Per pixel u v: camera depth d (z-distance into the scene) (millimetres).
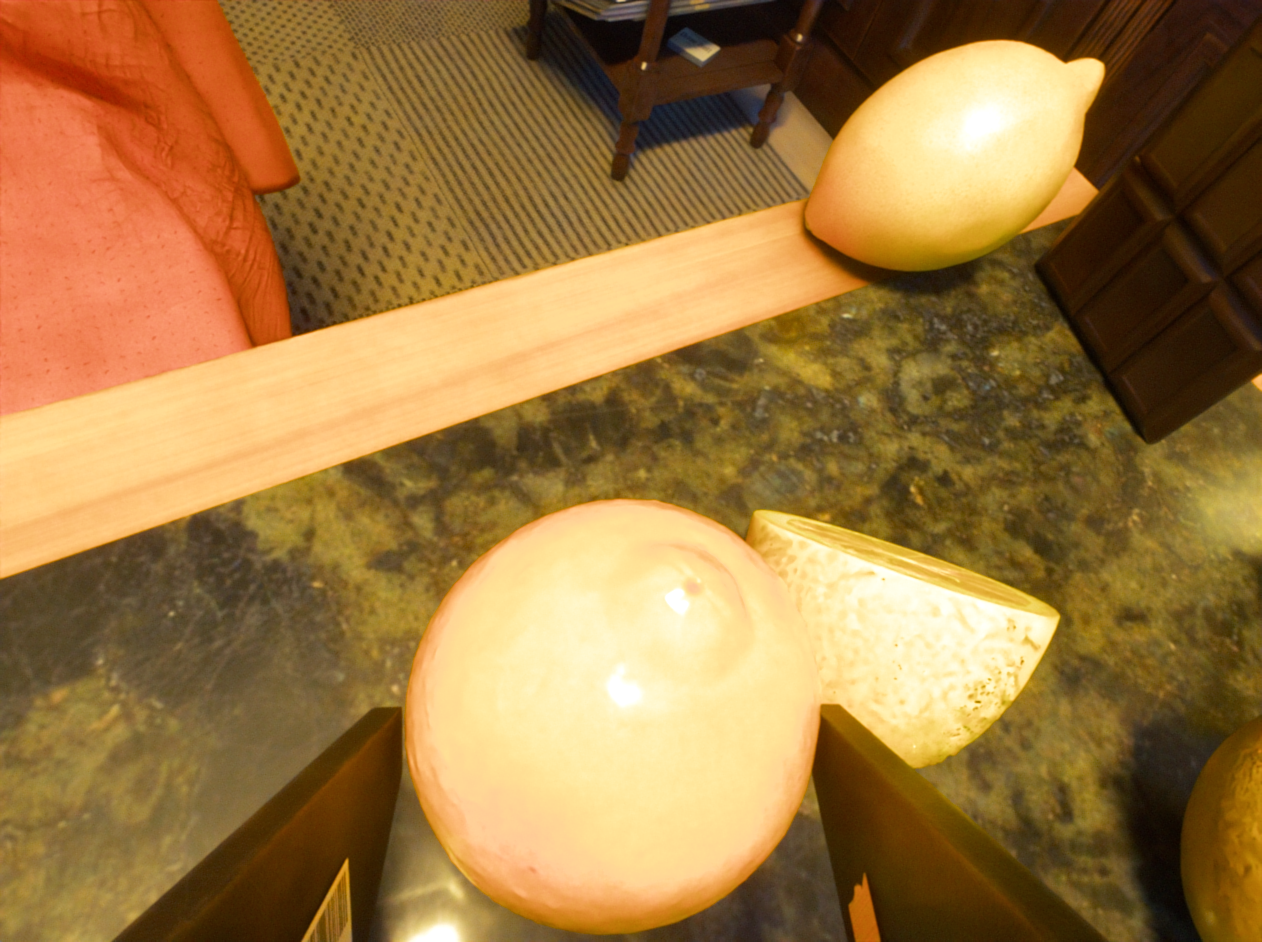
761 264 245
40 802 142
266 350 197
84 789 144
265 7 1396
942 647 133
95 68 508
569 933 148
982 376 237
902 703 137
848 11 1426
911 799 83
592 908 100
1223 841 147
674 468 201
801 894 158
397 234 1204
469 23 1484
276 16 1390
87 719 149
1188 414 223
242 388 191
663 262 237
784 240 252
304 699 158
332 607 168
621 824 91
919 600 132
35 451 174
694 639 89
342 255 1165
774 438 211
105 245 527
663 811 91
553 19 1540
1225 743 159
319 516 177
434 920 144
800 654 102
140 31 511
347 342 202
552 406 203
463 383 203
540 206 1289
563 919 104
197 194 597
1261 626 212
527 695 93
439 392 200
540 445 197
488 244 1229
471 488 187
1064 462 227
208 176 589
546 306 220
